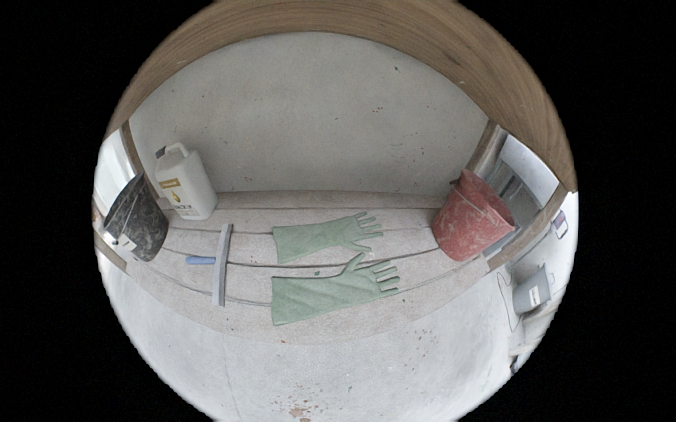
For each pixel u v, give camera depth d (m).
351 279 0.305
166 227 0.265
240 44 0.121
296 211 0.440
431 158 0.520
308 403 0.125
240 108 0.292
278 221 0.403
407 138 0.448
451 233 0.349
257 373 0.183
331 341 0.207
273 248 0.342
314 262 0.334
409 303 0.274
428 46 0.095
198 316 0.158
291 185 0.564
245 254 0.313
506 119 0.141
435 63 0.154
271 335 0.194
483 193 0.355
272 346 0.279
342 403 0.134
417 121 0.391
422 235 0.435
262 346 0.269
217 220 0.363
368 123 0.402
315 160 0.493
